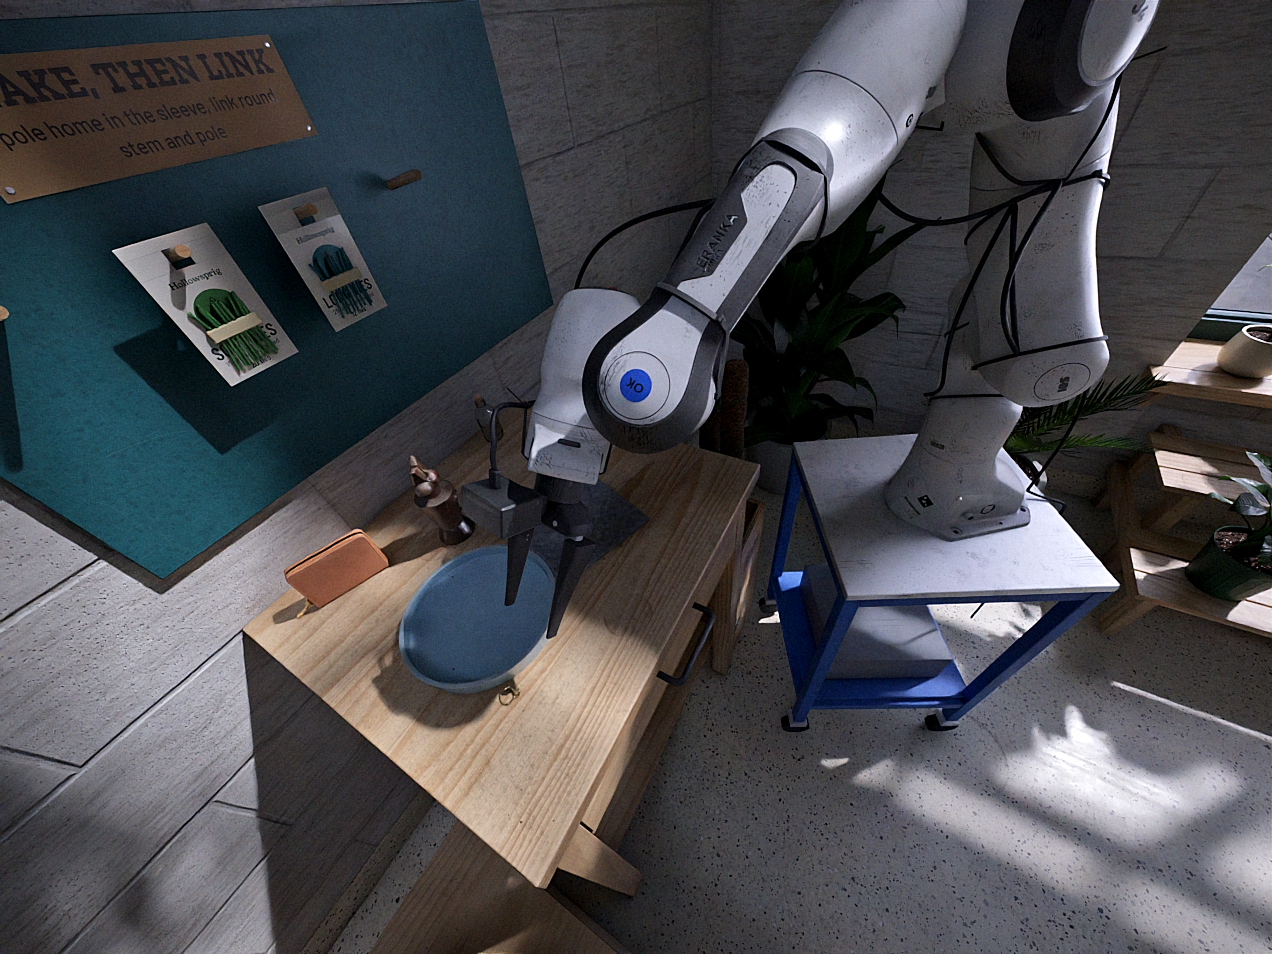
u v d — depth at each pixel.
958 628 1.341
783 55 1.250
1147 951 0.864
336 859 0.945
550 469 0.389
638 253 1.285
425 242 0.720
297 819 0.835
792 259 1.264
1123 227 1.143
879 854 1.006
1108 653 1.245
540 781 0.474
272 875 0.822
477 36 0.699
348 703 0.558
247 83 0.494
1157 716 1.129
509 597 0.533
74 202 0.419
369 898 1.055
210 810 0.694
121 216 0.445
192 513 0.560
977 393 0.635
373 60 0.590
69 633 0.506
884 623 1.054
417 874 1.076
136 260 0.432
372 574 0.693
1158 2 0.309
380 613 0.647
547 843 0.436
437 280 0.757
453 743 0.511
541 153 0.887
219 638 0.638
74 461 0.464
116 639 0.542
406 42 0.617
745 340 1.559
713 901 0.983
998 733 1.142
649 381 0.313
